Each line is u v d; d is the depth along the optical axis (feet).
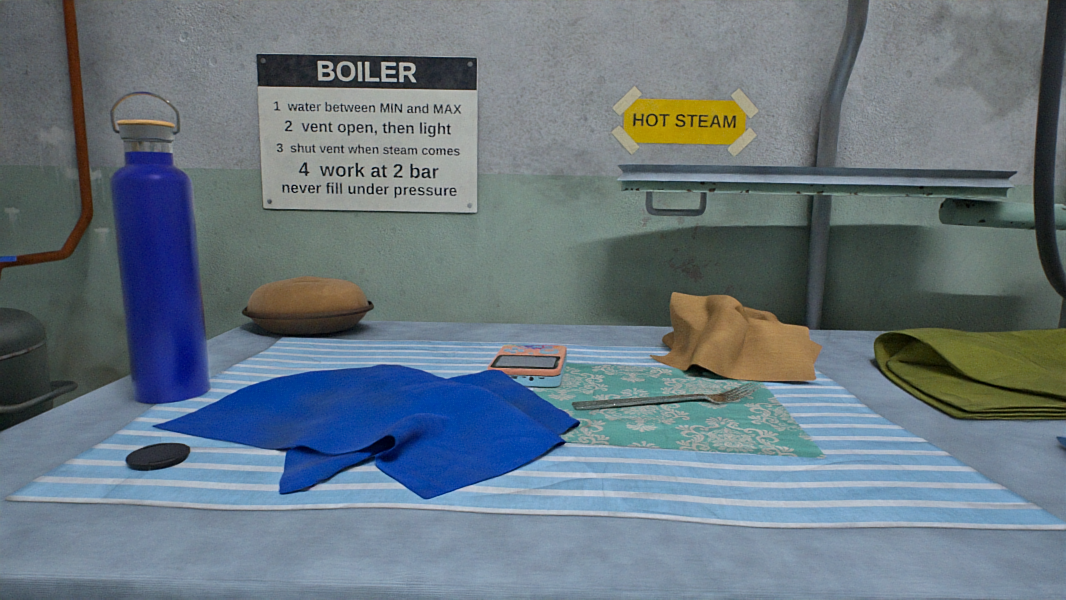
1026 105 3.376
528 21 3.326
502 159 3.443
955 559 1.215
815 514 1.371
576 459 1.639
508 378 2.152
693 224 3.492
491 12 3.320
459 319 3.589
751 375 2.381
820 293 3.408
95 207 3.501
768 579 1.143
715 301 2.565
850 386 2.341
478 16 3.324
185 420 1.843
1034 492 1.504
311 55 3.349
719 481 1.525
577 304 3.570
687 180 2.889
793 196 3.464
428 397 1.898
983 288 3.538
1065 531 1.326
